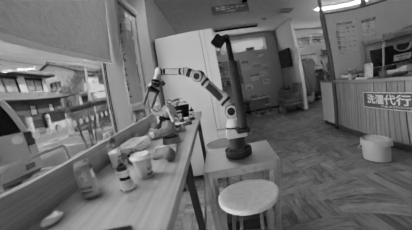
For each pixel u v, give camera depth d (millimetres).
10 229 430
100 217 436
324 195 1561
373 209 1323
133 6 2219
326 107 3563
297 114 5074
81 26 976
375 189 1507
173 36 2359
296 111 5462
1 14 599
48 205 498
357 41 2969
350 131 2798
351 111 2705
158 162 831
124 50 2524
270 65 6590
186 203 2019
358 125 2580
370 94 2267
